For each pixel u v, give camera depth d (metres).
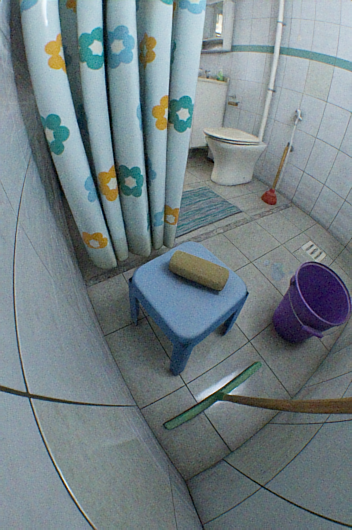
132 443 0.223
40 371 0.114
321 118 0.847
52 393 0.112
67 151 0.371
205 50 1.153
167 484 0.211
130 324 0.737
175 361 0.529
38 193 0.371
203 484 0.314
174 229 0.760
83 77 0.274
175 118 0.453
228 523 0.128
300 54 0.634
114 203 0.568
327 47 0.435
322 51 0.488
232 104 1.349
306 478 0.144
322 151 0.980
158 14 0.199
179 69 0.345
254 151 1.239
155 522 0.079
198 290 0.492
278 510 0.108
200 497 0.254
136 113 0.379
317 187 1.153
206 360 0.655
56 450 0.070
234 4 0.604
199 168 1.682
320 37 0.410
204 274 0.461
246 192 1.435
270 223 1.193
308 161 1.122
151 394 0.573
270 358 0.651
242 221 1.170
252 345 0.689
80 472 0.072
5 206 0.154
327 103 0.739
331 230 1.179
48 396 0.104
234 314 0.577
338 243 1.126
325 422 0.261
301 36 0.509
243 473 0.282
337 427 0.210
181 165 0.563
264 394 0.564
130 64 0.276
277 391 0.566
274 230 1.147
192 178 1.529
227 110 1.525
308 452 0.209
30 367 0.102
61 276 0.362
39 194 0.382
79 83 0.322
